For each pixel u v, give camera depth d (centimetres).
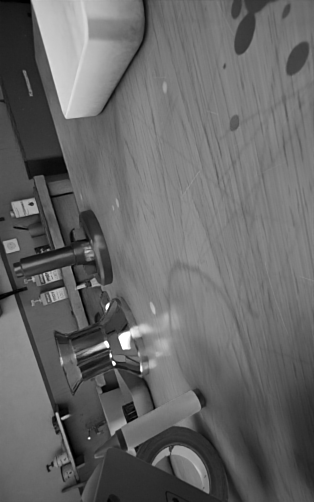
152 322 31.5
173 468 44.9
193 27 12.0
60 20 25.1
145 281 29.4
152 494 10.7
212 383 20.9
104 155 30.1
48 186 146.9
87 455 211.2
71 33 25.5
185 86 13.7
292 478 14.8
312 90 8.2
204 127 13.2
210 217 14.9
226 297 15.7
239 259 13.6
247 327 14.6
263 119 10.0
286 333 12.1
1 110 181.2
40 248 183.1
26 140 143.4
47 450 200.4
